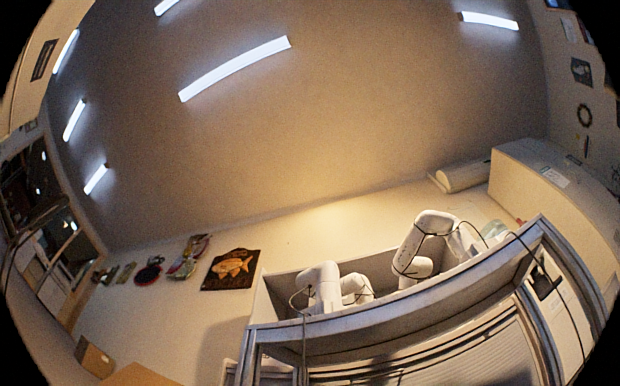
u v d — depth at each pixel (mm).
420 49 1559
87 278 2329
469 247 403
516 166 1064
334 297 541
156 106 1836
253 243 2189
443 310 393
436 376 370
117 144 2024
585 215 333
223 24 1447
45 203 350
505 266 262
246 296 1550
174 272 2002
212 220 2654
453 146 2089
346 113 1966
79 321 1288
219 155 2187
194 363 1004
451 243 503
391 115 1957
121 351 1004
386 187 2330
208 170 2279
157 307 1587
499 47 1308
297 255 1835
